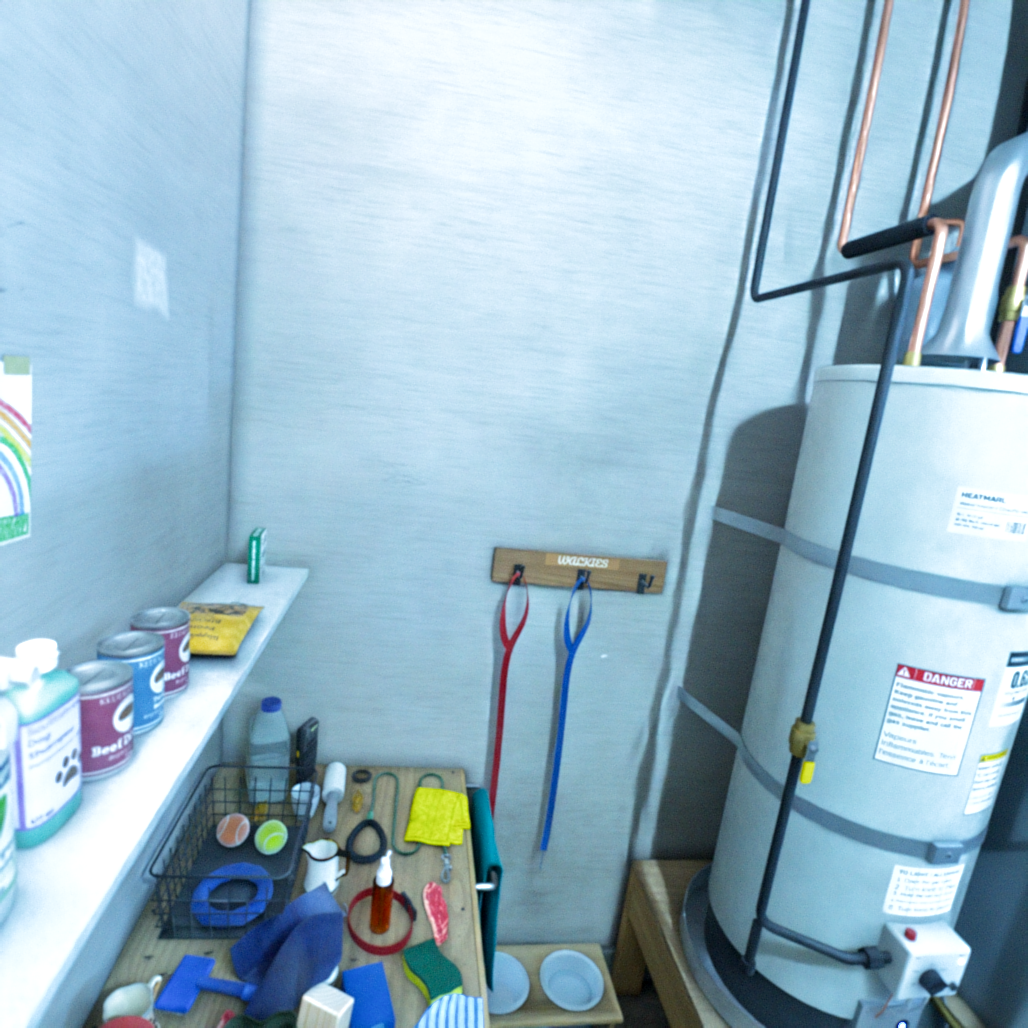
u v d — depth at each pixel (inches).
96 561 34.20
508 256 56.91
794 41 53.91
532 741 67.81
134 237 34.92
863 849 46.96
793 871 50.22
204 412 49.08
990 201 45.36
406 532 61.04
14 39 23.20
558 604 64.84
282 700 62.92
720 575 66.71
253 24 50.27
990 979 55.35
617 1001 65.98
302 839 50.60
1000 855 55.94
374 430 58.57
